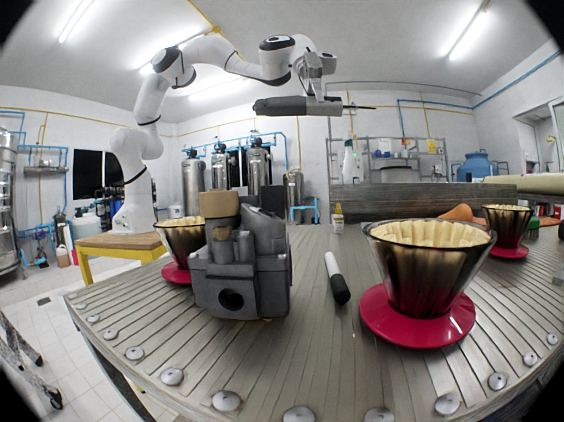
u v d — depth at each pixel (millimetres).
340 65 2483
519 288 89
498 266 153
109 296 167
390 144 2883
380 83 2889
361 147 3386
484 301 108
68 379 287
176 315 157
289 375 94
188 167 3593
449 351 76
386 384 72
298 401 72
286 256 136
